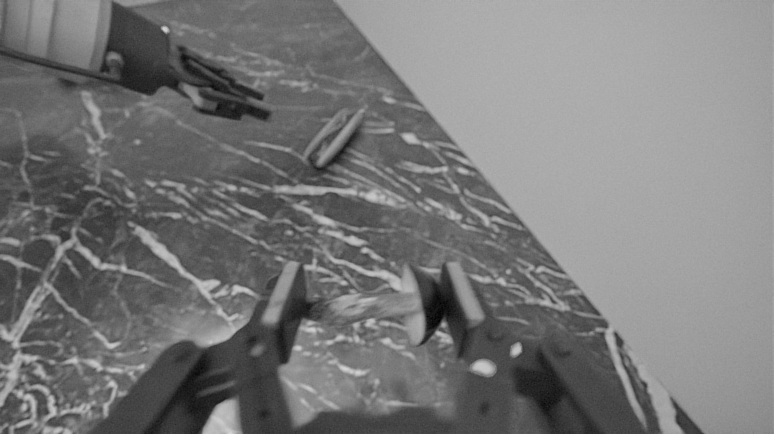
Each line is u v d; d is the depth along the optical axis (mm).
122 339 356
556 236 389
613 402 76
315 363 338
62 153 536
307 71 673
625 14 236
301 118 581
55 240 434
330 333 356
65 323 367
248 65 691
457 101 487
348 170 503
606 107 274
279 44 743
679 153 235
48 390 327
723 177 216
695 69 209
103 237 436
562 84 306
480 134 461
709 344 264
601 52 262
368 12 688
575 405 78
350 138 547
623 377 326
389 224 441
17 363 343
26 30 228
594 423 72
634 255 299
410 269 123
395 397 319
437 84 525
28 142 553
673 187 247
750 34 181
